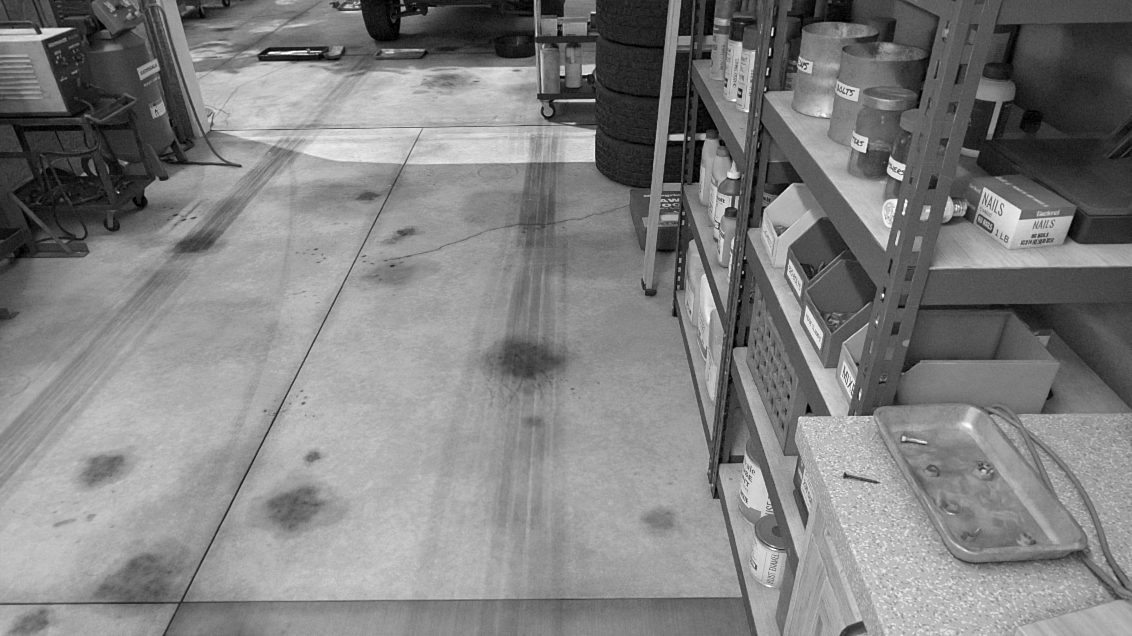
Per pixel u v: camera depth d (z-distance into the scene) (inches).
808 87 53.47
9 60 125.90
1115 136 31.00
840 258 51.68
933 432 36.26
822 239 56.90
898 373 37.78
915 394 41.35
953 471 34.02
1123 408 44.51
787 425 58.76
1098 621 26.83
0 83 127.82
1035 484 32.11
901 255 34.28
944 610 28.11
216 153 167.13
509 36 260.74
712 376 87.90
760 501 71.25
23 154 131.93
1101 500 32.60
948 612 28.03
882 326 36.31
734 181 84.12
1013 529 31.12
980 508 32.12
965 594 28.68
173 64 177.99
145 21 168.77
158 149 162.06
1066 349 49.69
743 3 128.39
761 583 67.50
